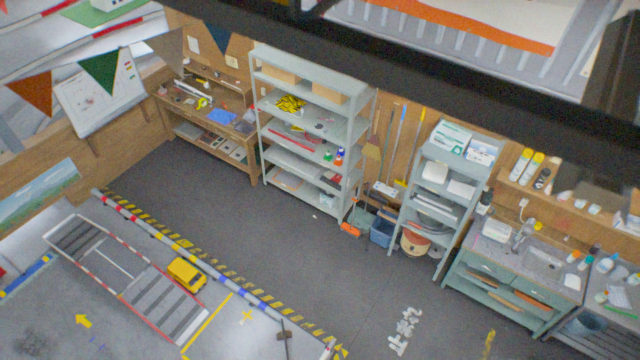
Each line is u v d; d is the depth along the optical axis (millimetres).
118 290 3738
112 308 3806
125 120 4637
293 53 952
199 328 3699
